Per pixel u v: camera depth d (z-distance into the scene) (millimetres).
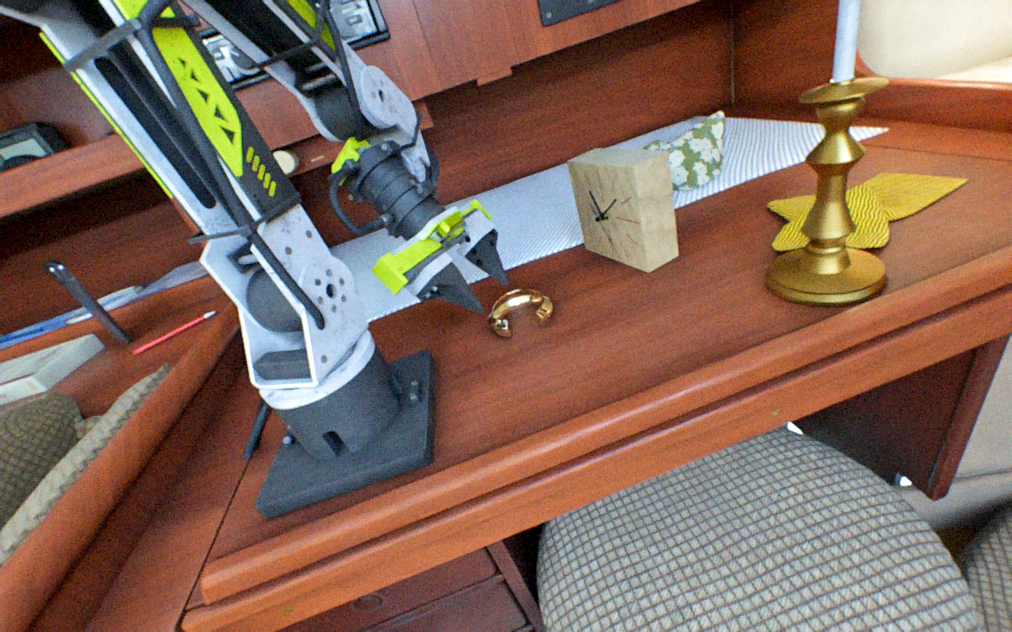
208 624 275
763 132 757
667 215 451
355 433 333
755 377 289
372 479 322
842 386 330
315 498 323
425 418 348
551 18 623
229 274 308
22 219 930
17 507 412
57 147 828
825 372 295
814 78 758
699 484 424
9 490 411
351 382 320
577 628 364
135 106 268
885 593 317
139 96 270
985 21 617
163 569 315
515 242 659
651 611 348
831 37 698
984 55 639
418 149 462
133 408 439
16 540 310
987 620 419
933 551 341
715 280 420
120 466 348
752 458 434
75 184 636
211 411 485
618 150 479
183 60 238
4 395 603
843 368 298
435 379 418
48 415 468
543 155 987
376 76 404
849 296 335
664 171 428
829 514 370
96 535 321
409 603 388
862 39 698
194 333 626
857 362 298
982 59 642
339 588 309
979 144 495
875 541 347
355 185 423
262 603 277
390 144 422
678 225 548
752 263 426
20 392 602
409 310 569
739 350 331
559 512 324
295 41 368
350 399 322
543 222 698
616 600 364
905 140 563
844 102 289
